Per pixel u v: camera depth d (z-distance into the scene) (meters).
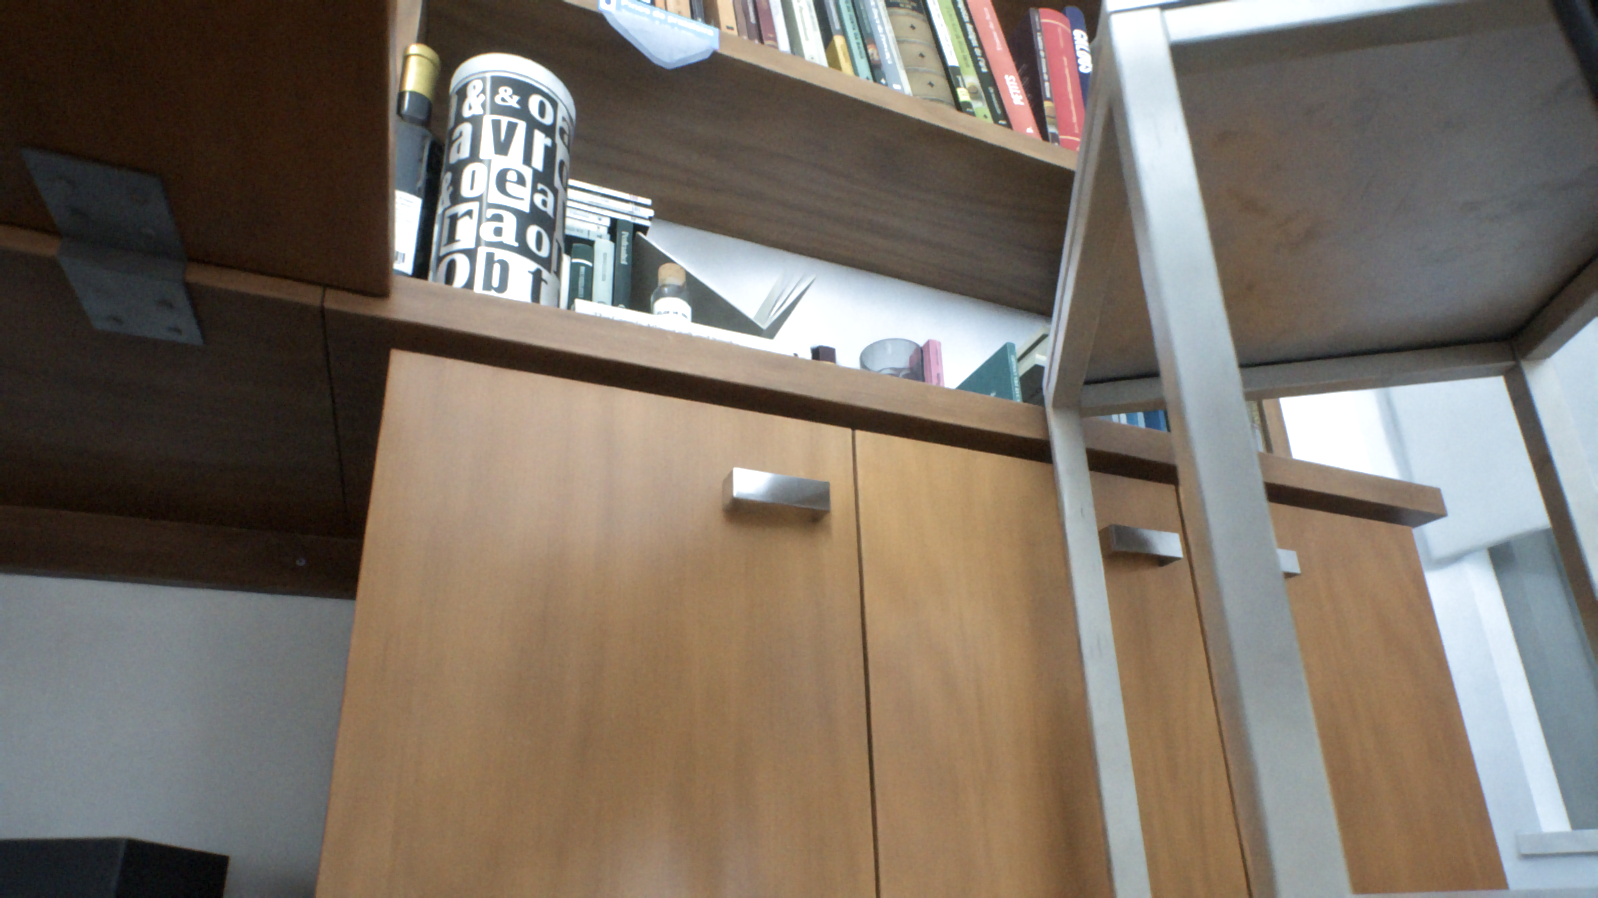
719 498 0.668
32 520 0.847
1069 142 1.250
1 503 0.840
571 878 0.545
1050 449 0.810
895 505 0.730
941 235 1.327
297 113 0.450
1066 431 0.753
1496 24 0.423
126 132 0.457
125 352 0.617
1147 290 0.406
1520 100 0.496
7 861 0.415
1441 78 0.480
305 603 0.939
